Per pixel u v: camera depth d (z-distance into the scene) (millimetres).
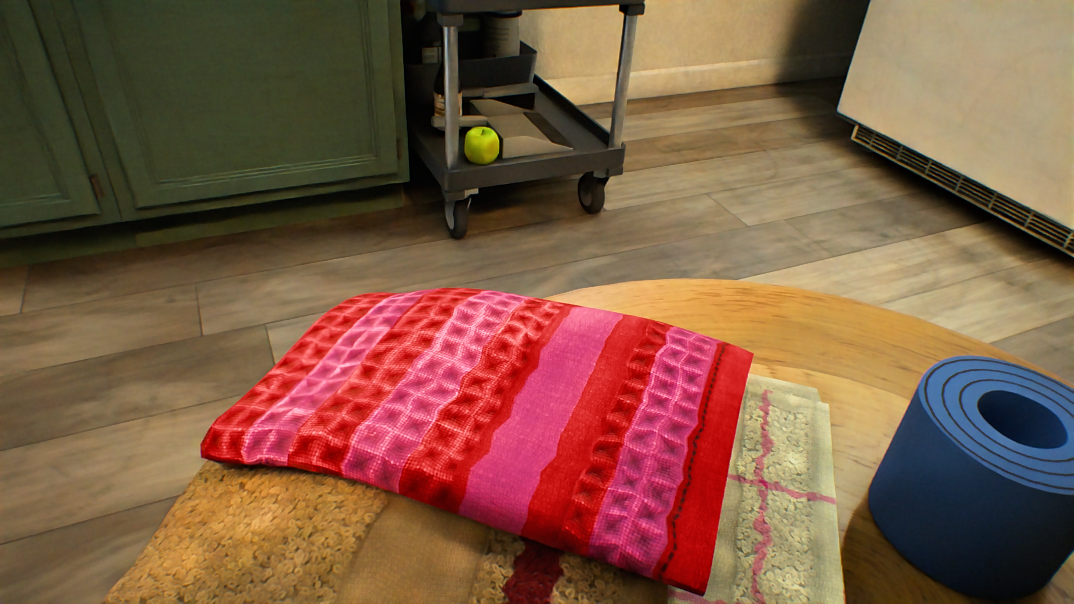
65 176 1280
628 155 2028
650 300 302
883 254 1661
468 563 160
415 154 1950
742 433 222
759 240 1679
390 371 197
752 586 179
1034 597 200
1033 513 177
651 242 1642
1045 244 1746
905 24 1792
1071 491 173
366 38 1369
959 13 1661
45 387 1155
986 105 1647
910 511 202
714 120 2288
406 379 194
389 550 161
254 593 153
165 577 166
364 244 1563
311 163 1463
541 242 1614
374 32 1364
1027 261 1674
